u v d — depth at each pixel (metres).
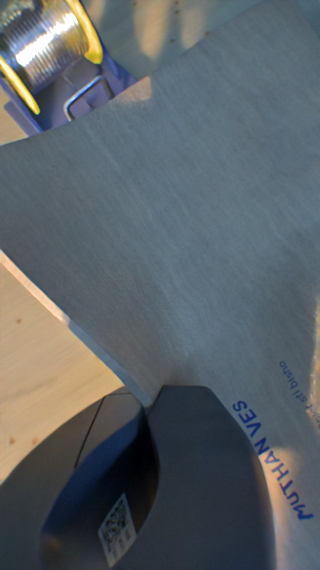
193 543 0.075
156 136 0.183
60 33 0.226
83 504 0.101
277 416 0.159
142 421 0.127
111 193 0.170
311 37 0.188
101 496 0.109
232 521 0.079
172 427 0.112
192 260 0.177
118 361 0.127
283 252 0.164
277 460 0.159
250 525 0.077
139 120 0.182
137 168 0.179
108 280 0.150
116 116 0.179
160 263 0.175
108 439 0.109
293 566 0.153
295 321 0.159
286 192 0.166
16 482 0.095
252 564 0.070
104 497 0.110
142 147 0.181
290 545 0.154
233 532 0.076
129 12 0.302
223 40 0.186
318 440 0.148
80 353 0.218
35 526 0.083
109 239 0.161
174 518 0.081
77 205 0.157
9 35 0.219
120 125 0.179
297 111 0.171
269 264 0.167
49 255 0.136
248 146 0.175
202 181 0.180
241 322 0.171
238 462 0.094
